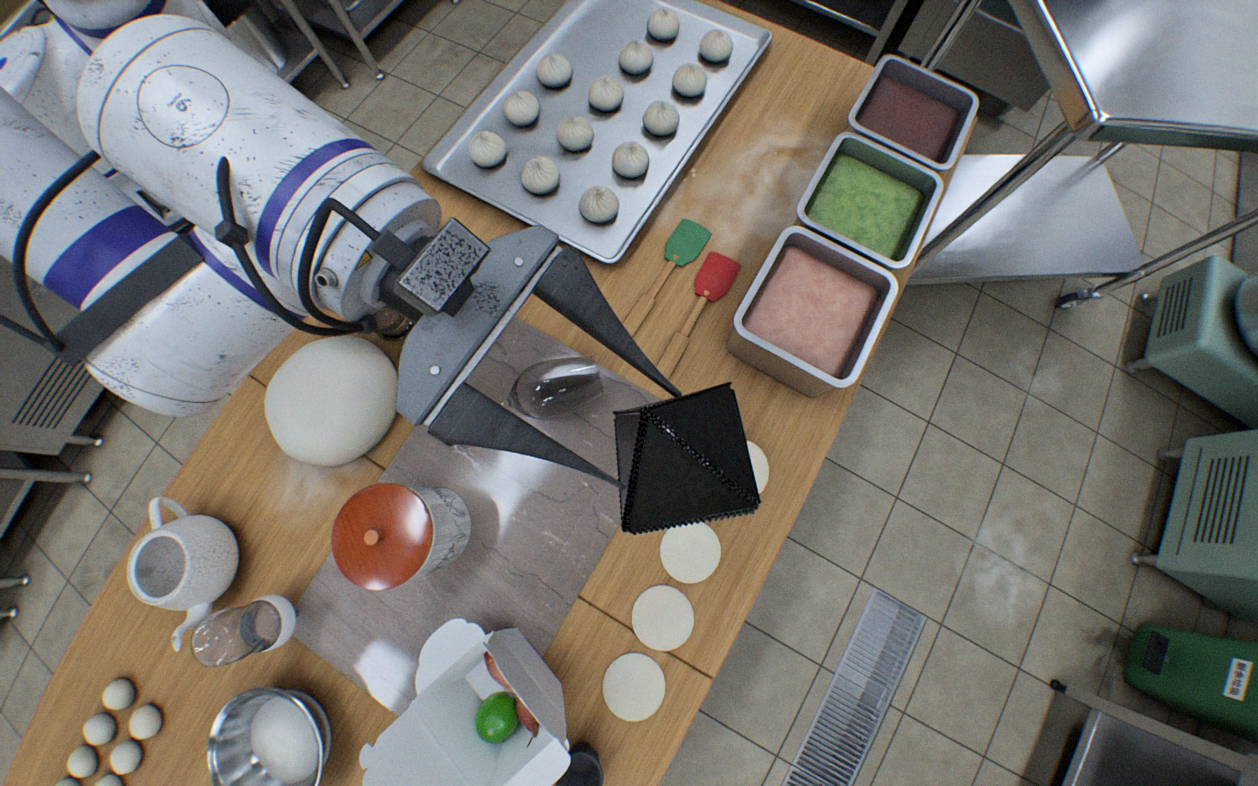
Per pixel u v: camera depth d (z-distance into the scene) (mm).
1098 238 1305
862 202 620
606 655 551
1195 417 1462
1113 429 1451
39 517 1356
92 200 246
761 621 1308
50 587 1300
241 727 499
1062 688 1218
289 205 201
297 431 539
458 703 503
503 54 1834
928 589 1329
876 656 1303
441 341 251
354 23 1629
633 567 577
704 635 557
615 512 592
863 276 593
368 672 541
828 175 637
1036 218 1318
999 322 1543
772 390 634
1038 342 1526
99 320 257
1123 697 1244
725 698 1257
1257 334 1135
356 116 1756
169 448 1422
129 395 276
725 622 561
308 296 209
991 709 1244
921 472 1415
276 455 609
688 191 713
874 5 1677
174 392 294
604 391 631
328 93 1789
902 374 1495
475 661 524
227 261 287
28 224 179
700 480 286
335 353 564
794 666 1278
